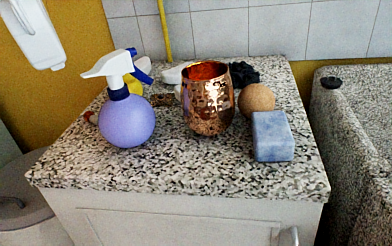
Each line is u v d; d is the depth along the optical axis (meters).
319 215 0.374
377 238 0.360
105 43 0.782
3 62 0.879
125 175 0.394
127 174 0.396
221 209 0.401
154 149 0.437
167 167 0.399
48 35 0.269
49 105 0.955
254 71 0.643
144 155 0.428
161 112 0.532
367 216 0.390
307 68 0.729
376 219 0.362
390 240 0.327
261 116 0.417
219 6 0.666
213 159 0.402
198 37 0.720
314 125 0.695
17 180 0.787
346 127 0.484
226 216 0.409
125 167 0.409
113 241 0.508
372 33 0.646
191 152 0.421
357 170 0.424
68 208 0.467
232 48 0.722
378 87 0.680
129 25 0.731
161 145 0.444
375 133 0.757
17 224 0.671
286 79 0.590
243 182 0.358
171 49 0.752
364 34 0.650
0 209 0.704
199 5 0.672
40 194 0.732
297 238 0.382
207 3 0.667
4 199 0.689
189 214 0.421
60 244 0.748
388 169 0.386
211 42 0.722
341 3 0.620
